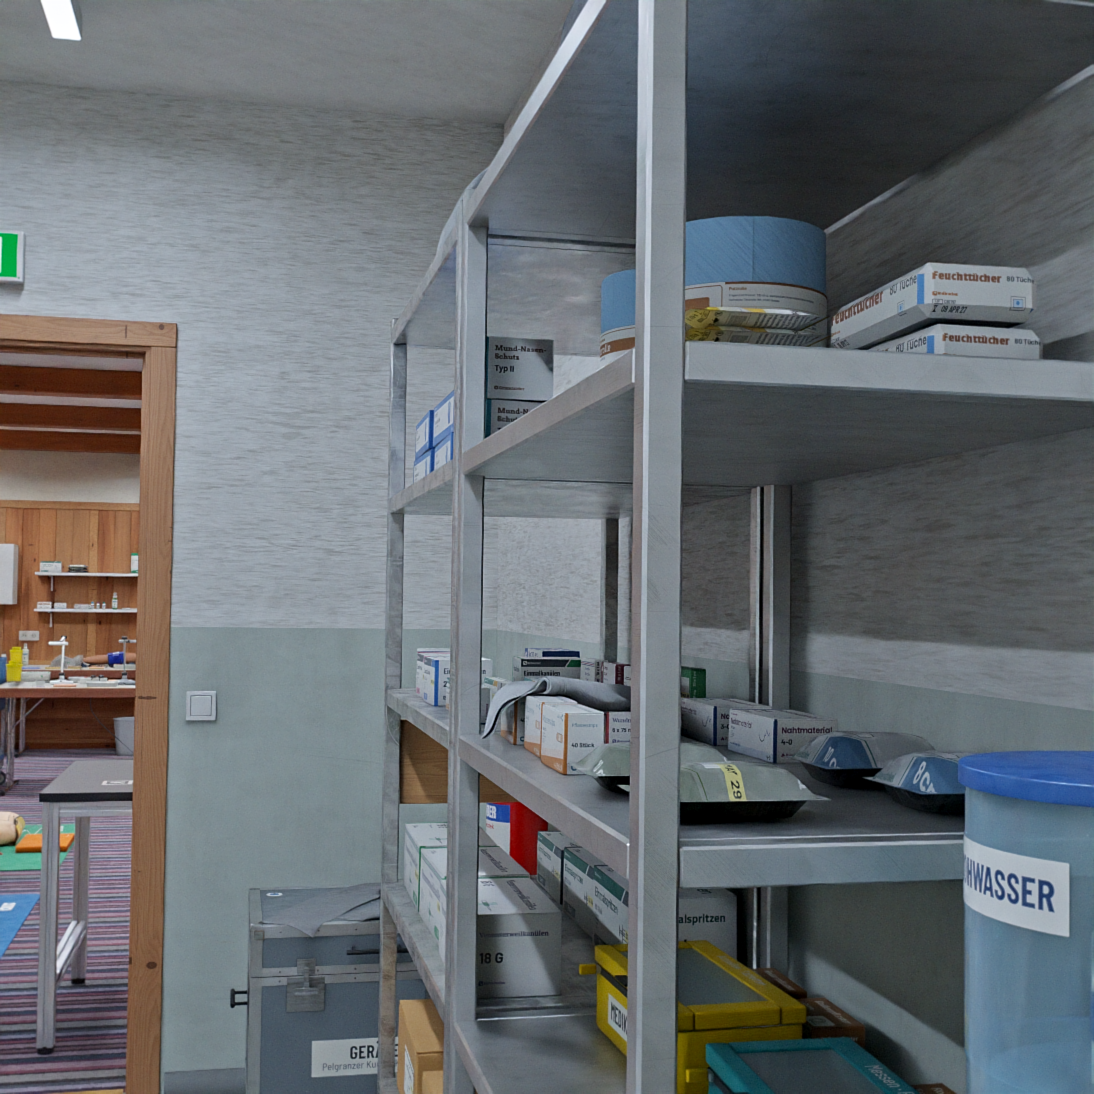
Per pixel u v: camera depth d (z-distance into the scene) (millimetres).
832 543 1823
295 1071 3372
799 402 1100
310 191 4052
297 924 3382
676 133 1006
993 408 1119
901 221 1651
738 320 1106
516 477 1822
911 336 1203
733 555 2183
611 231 1822
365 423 4066
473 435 1801
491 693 2136
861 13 1138
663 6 1007
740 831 1064
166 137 3970
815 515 1878
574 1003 1860
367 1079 3408
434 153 4132
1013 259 1410
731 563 2191
